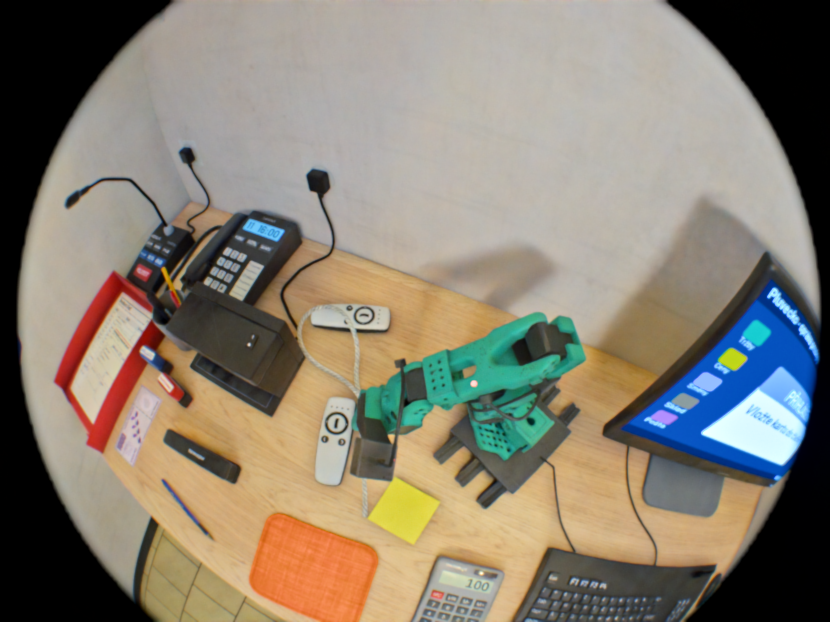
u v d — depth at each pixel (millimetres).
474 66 326
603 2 191
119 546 705
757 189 241
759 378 236
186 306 505
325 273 696
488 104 361
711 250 352
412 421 377
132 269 672
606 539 444
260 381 477
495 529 465
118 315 630
